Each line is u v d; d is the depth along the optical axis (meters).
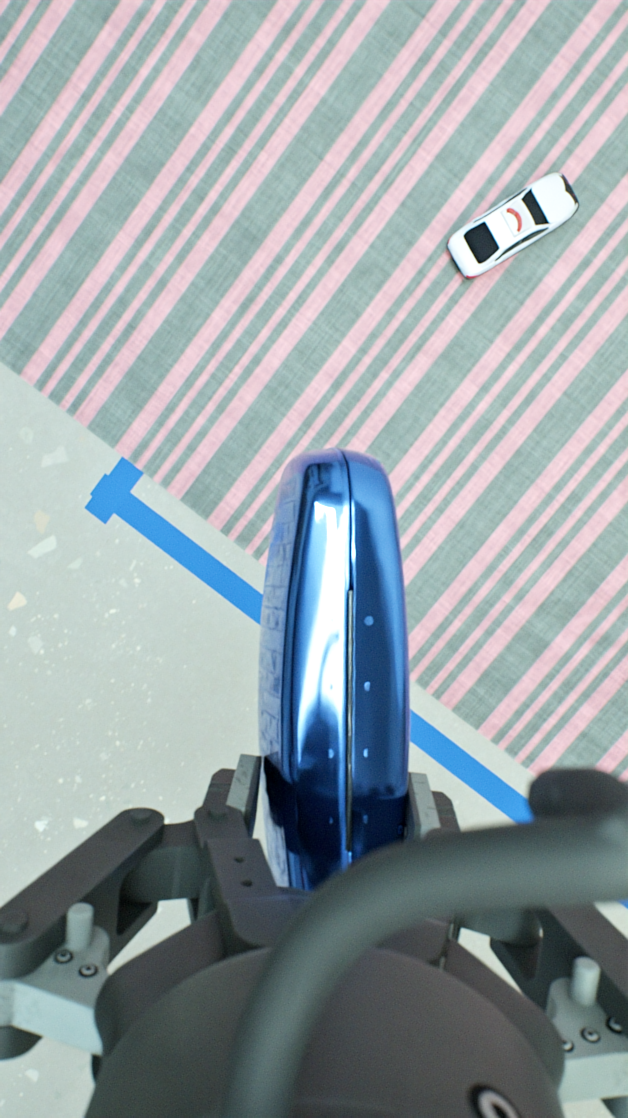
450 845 0.075
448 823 0.230
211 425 0.520
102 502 0.531
